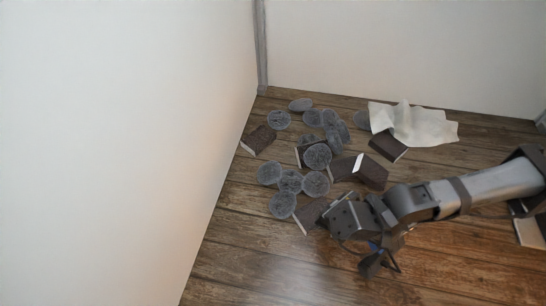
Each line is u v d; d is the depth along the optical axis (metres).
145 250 0.481
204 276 0.696
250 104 1.006
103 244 0.376
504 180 0.469
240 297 0.667
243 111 0.932
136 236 0.448
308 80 1.039
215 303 0.661
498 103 0.945
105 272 0.389
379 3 0.779
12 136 0.242
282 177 0.822
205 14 0.553
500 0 0.712
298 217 0.752
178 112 0.513
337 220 0.524
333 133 0.857
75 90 0.295
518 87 0.885
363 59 0.924
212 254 0.727
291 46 0.943
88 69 0.306
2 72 0.226
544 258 0.703
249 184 0.845
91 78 0.312
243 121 0.952
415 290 0.667
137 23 0.369
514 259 0.703
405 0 0.759
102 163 0.349
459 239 0.735
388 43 0.863
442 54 0.854
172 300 0.625
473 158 0.881
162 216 0.518
